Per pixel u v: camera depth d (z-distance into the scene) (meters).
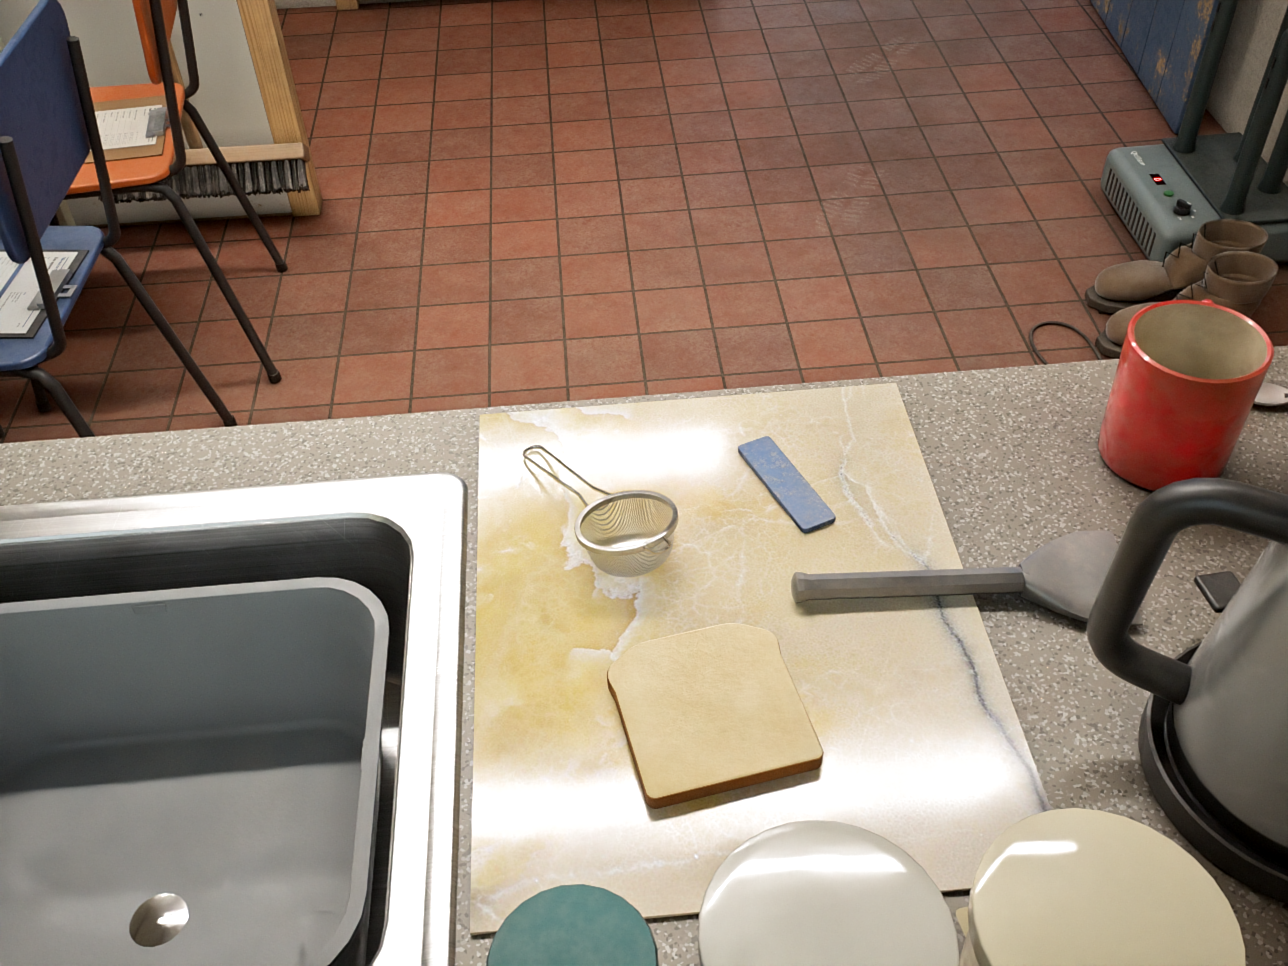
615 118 3.222
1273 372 1.016
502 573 0.880
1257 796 0.677
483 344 2.556
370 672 0.942
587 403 1.016
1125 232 2.770
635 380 2.457
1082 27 3.501
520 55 3.498
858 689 0.799
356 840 0.771
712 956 0.540
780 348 2.515
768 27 3.575
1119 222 2.799
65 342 1.828
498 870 0.716
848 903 0.555
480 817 0.741
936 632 0.830
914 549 0.884
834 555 0.882
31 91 1.726
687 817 0.736
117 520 0.933
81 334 2.622
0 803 0.959
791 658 0.818
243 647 0.950
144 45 2.024
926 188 2.930
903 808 0.736
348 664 0.960
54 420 2.424
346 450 0.984
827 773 0.755
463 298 2.674
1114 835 0.575
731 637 0.815
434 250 2.810
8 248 1.678
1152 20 3.159
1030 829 0.579
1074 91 3.240
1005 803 0.737
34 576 0.944
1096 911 0.549
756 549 0.889
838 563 0.877
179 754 0.985
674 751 0.754
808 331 2.552
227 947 0.870
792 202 2.906
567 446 0.974
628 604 0.856
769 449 0.956
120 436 1.005
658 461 0.958
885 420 0.984
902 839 0.722
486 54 3.509
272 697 0.982
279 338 2.592
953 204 2.876
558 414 1.002
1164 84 3.094
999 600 0.853
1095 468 0.943
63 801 0.958
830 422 0.984
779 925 0.549
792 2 3.689
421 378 2.482
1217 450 0.890
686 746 0.756
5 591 0.951
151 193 2.716
